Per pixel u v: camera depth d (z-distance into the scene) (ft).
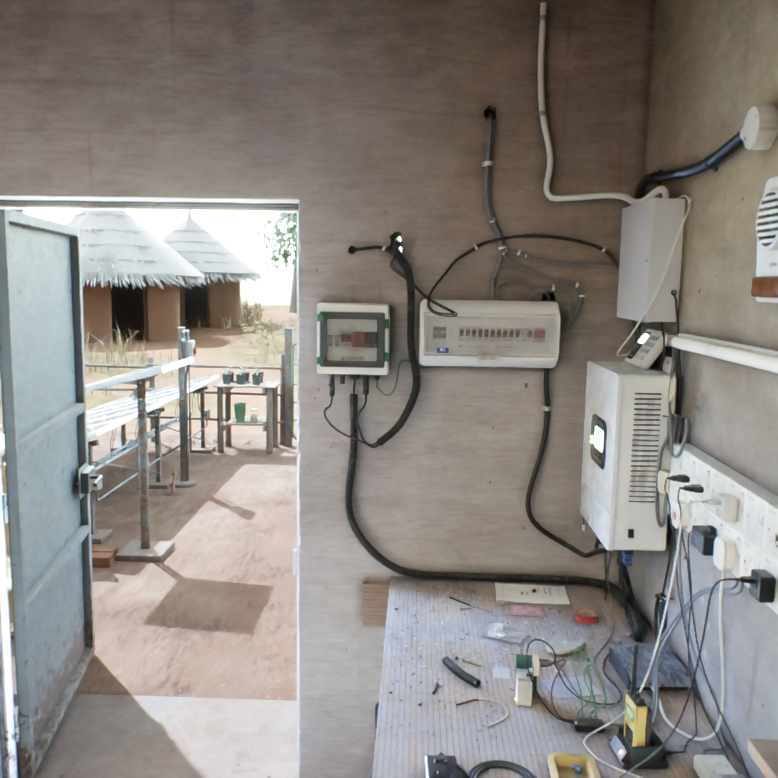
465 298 7.819
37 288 10.132
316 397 8.006
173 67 7.613
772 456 4.764
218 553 17.559
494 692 5.918
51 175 7.793
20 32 7.621
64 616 11.365
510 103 7.558
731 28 5.526
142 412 16.934
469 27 7.476
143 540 17.305
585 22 7.437
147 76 7.633
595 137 7.579
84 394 12.103
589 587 8.010
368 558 8.217
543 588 7.935
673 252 6.459
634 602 7.651
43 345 10.384
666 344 6.321
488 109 7.611
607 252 7.701
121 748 10.208
